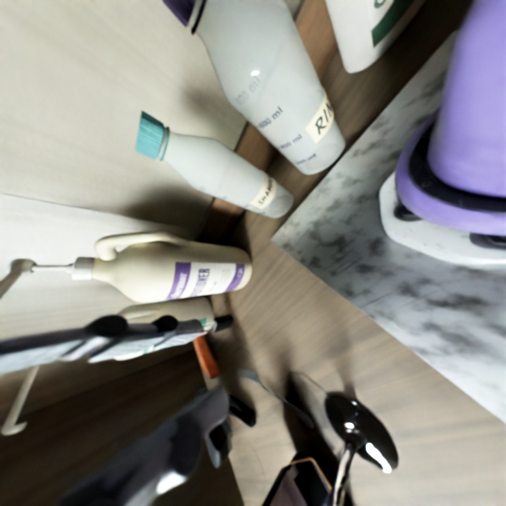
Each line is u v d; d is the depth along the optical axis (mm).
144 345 67
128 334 63
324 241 215
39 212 222
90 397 686
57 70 158
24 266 167
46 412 608
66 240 263
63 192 221
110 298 396
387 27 176
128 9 154
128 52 170
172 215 324
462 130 51
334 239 205
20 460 506
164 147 145
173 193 295
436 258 137
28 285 282
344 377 188
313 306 228
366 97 209
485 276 118
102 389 723
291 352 245
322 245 216
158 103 207
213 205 335
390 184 133
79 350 52
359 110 213
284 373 250
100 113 190
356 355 182
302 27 211
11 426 192
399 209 121
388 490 150
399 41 188
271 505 179
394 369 157
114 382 760
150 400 750
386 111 179
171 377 867
